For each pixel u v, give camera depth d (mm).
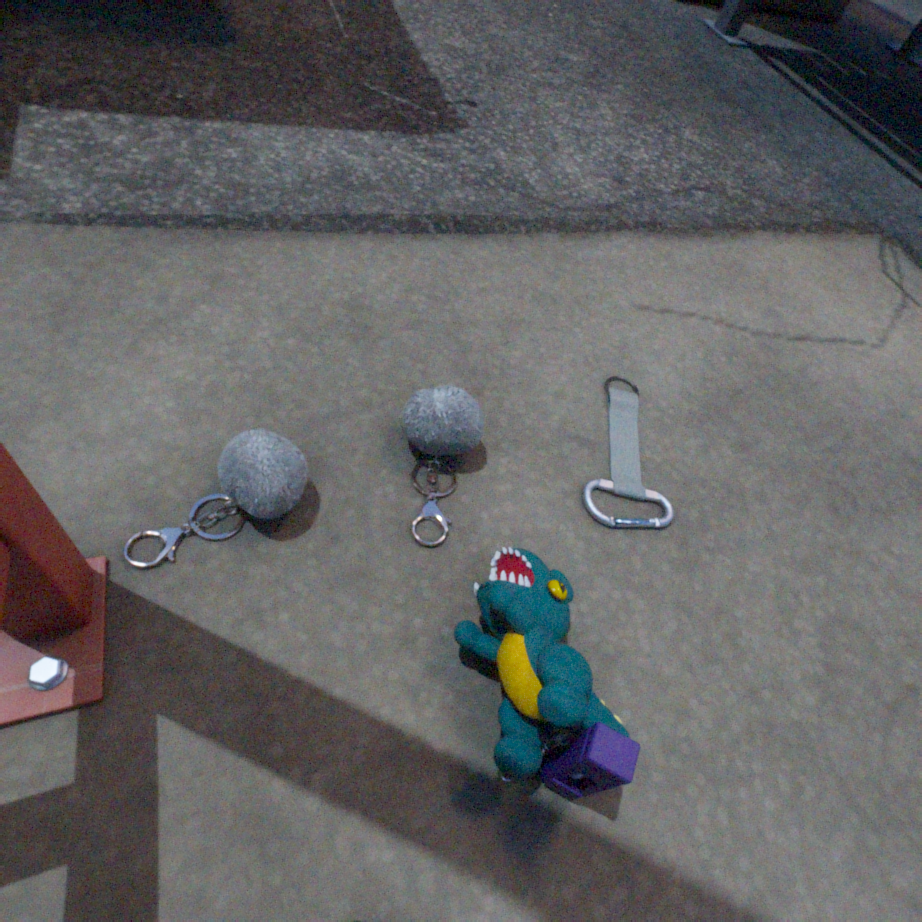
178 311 461
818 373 597
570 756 286
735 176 840
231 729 302
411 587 369
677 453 487
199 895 262
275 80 716
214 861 270
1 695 286
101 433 385
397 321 508
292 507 383
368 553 376
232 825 279
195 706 304
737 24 1209
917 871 335
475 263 581
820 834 335
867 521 488
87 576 316
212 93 667
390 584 367
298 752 302
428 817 298
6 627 287
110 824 270
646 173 785
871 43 1442
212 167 585
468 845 294
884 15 1645
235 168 592
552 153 760
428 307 527
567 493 438
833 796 349
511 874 291
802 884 318
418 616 359
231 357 446
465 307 538
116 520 353
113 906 255
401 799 300
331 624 344
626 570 410
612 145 813
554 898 289
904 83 1296
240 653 324
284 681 321
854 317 677
